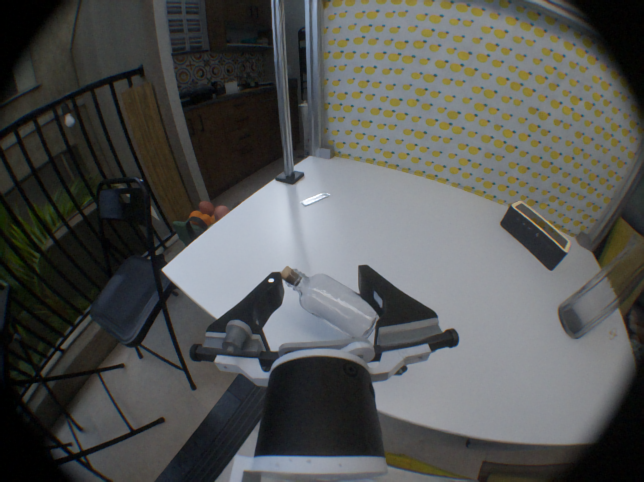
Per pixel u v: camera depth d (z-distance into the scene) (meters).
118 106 0.566
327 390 0.068
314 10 0.351
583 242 0.314
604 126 0.154
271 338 0.239
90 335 0.611
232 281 0.305
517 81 0.266
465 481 0.164
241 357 0.108
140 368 0.690
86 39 0.705
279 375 0.080
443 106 0.416
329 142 0.657
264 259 0.339
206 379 0.717
